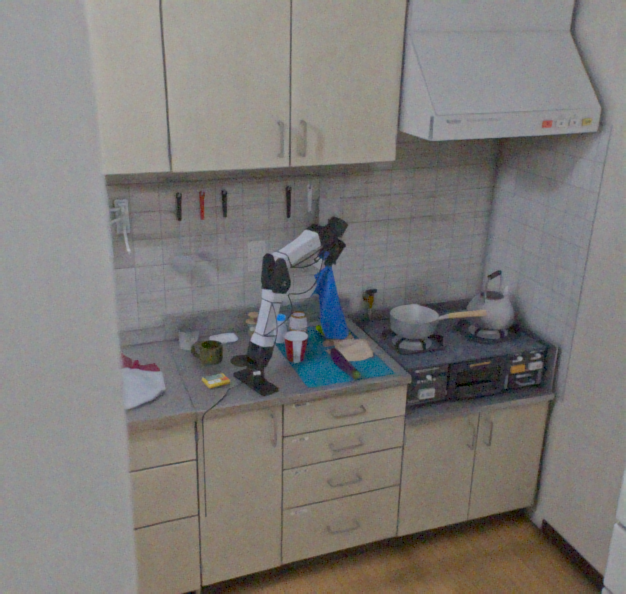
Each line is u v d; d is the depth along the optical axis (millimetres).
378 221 3042
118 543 474
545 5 2550
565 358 2869
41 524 449
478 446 2913
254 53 2264
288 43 2290
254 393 2493
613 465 2702
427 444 2814
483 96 2388
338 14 2314
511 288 3147
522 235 3035
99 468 449
